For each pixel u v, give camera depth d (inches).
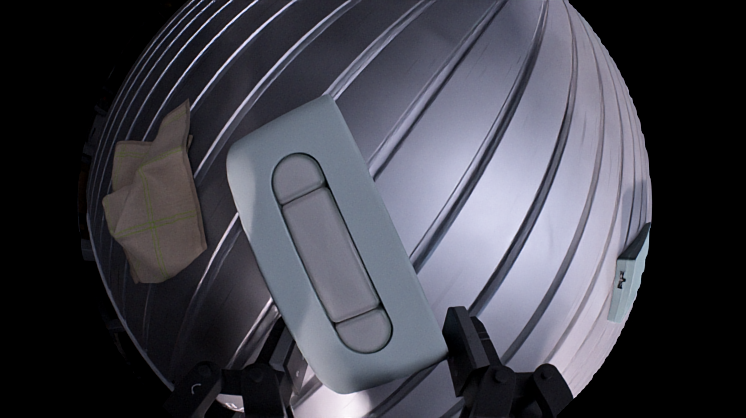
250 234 3.05
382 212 2.98
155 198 5.05
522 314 5.12
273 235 3.03
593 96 5.55
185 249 5.42
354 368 2.80
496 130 6.10
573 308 4.97
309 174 3.05
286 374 2.51
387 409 5.08
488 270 5.31
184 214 5.62
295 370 2.72
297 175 3.05
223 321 5.52
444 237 5.45
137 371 33.91
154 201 5.00
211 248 5.73
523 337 5.15
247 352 5.86
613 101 5.46
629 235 4.90
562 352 4.80
